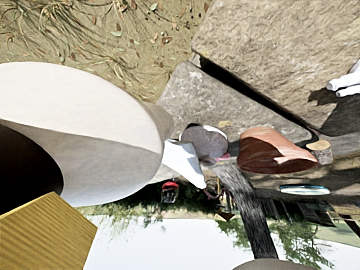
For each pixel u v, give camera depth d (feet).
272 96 0.660
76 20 1.930
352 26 0.393
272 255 4.578
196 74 0.609
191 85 0.656
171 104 0.801
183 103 0.781
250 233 5.086
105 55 2.229
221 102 0.739
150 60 2.361
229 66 0.547
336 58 0.475
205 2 1.603
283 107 0.733
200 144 0.827
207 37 0.461
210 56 0.519
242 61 0.522
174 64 2.378
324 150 2.050
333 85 0.484
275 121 0.836
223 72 0.766
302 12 0.378
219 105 0.762
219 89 0.662
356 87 0.492
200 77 0.619
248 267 0.486
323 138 2.093
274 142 0.718
